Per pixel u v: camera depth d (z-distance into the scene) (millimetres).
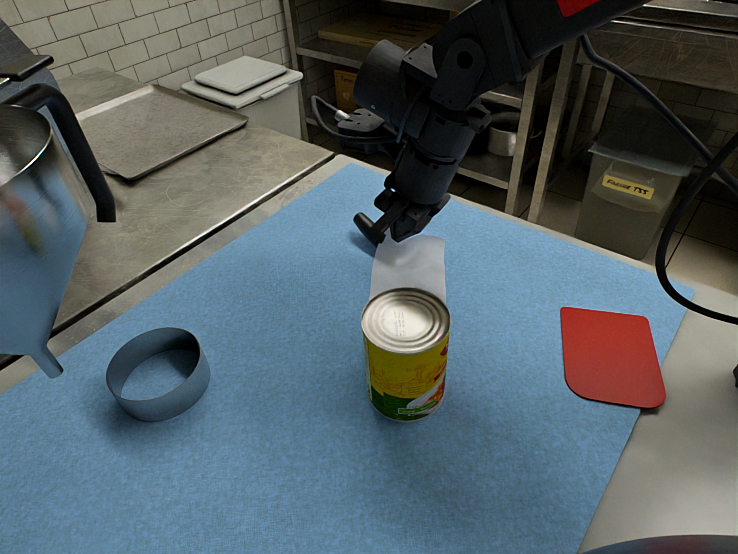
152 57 1945
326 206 727
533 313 551
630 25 1411
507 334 531
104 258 670
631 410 457
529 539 381
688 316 542
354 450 443
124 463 444
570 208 2212
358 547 383
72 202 304
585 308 553
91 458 450
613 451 430
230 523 401
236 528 398
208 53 2126
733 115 2000
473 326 542
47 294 312
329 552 382
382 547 382
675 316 538
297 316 567
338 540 388
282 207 738
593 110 2333
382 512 402
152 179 818
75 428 474
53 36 1658
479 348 519
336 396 485
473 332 536
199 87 1925
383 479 422
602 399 465
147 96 1076
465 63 397
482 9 355
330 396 486
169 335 523
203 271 633
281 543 388
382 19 2476
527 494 406
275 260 642
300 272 622
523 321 543
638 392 468
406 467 429
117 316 587
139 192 790
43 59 359
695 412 457
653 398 463
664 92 2108
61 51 1694
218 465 438
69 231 300
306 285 604
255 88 1889
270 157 852
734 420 449
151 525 404
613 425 447
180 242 688
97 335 561
